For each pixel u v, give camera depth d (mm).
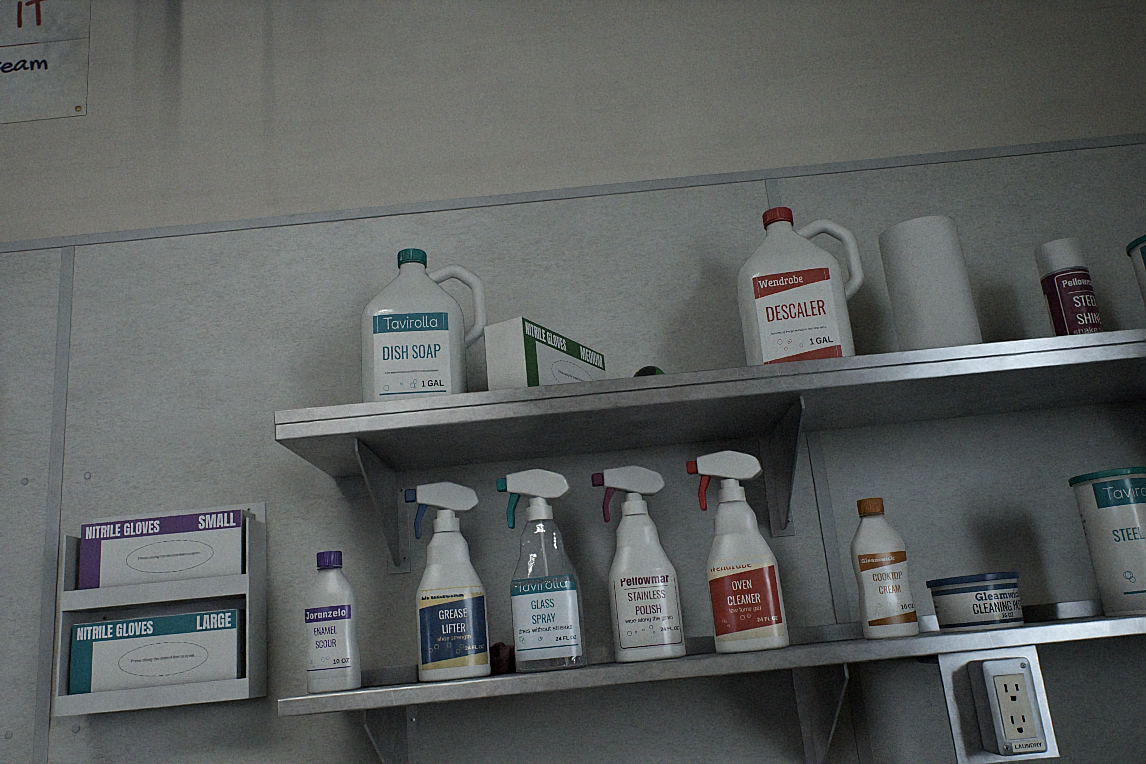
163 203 1645
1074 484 1291
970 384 1289
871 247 1585
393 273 1595
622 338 1554
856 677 1402
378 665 1426
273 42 1726
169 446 1525
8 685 1432
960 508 1466
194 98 1699
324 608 1244
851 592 1437
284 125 1680
